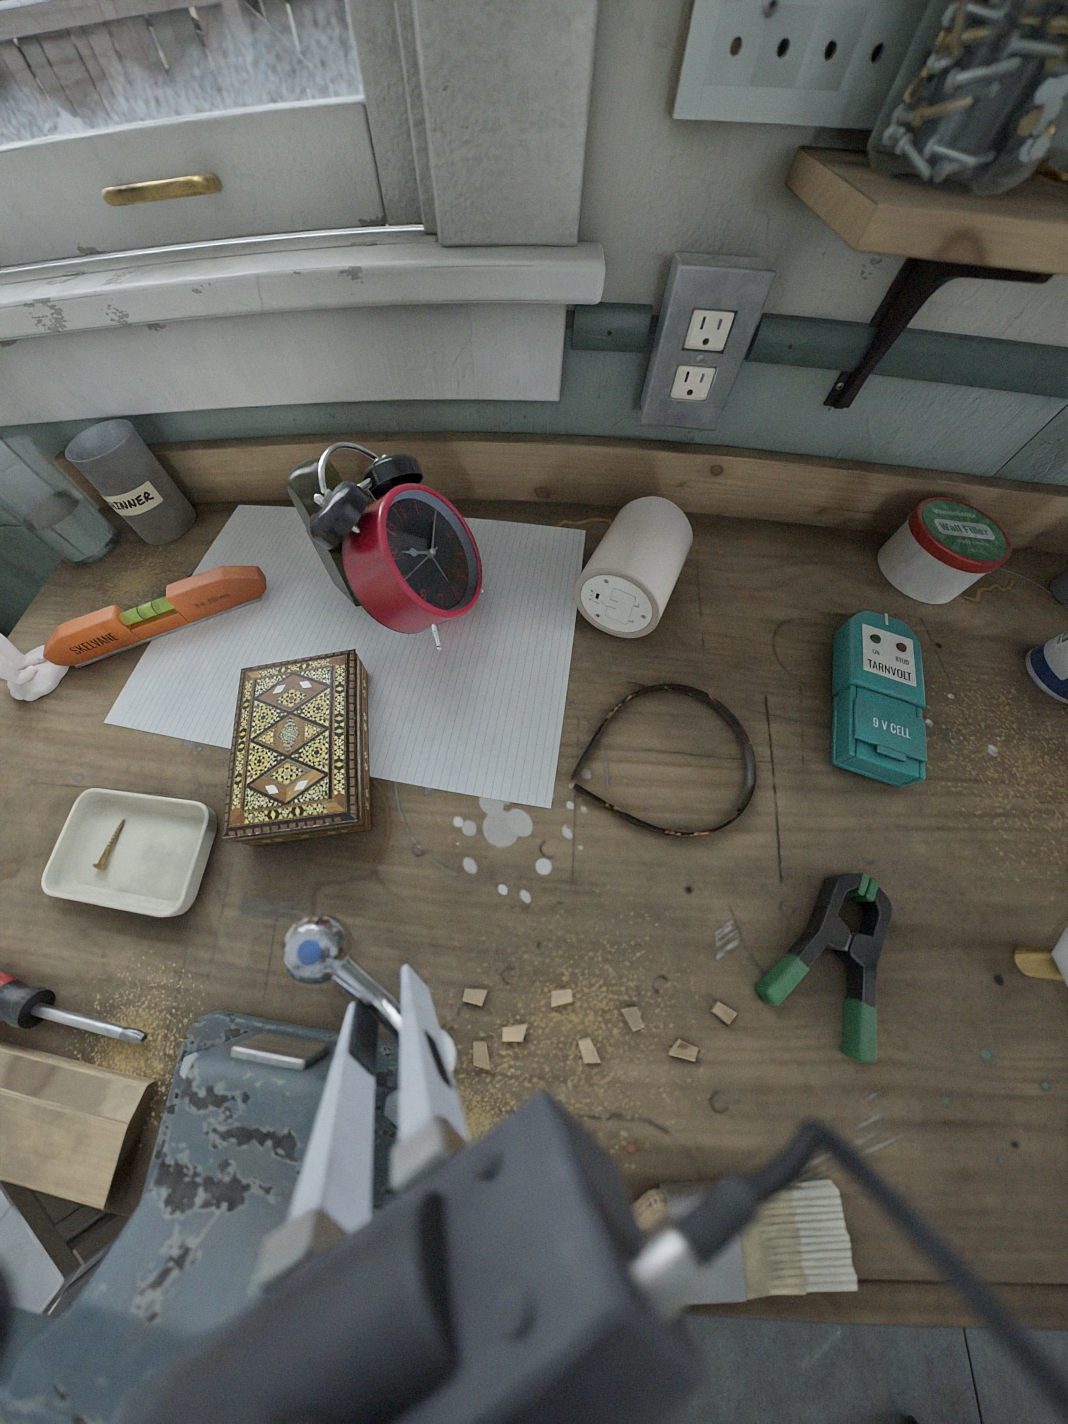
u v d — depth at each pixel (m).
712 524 0.445
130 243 0.305
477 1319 0.064
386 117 0.243
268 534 0.457
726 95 0.195
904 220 0.165
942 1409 0.656
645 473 0.417
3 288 0.296
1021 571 0.413
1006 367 0.294
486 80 0.200
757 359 0.322
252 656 0.386
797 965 0.251
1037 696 0.347
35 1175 0.212
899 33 0.169
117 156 0.260
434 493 0.338
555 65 0.193
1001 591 0.401
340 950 0.198
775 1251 0.194
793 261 0.267
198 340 0.331
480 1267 0.070
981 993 0.252
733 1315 0.193
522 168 0.230
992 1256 0.196
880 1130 0.224
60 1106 0.227
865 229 0.170
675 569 0.342
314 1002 0.267
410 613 0.323
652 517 0.342
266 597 0.416
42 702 0.374
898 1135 0.223
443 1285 0.068
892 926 0.273
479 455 0.417
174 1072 0.248
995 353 0.289
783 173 0.229
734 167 0.230
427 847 0.310
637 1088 0.242
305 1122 0.184
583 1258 0.064
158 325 0.320
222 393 0.372
